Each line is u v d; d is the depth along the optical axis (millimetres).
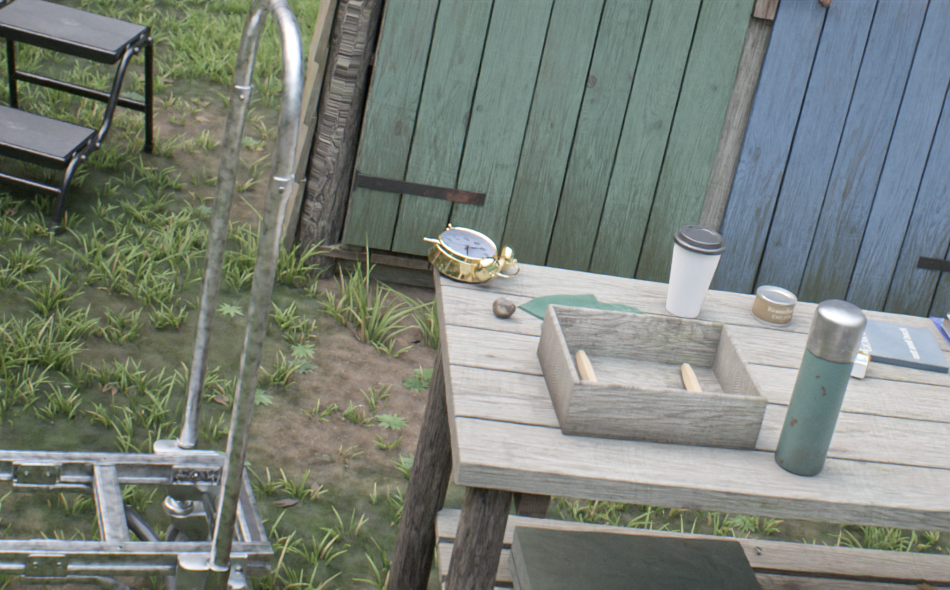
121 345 3775
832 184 4491
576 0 4215
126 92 5320
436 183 4301
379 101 4210
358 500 3407
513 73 4247
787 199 4483
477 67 4225
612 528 3052
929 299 4652
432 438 2918
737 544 2961
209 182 4769
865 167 4492
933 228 4585
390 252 4390
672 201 4428
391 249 4410
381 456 3593
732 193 4449
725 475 2381
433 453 2925
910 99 4453
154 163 4828
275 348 3944
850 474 2464
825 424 2406
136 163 4796
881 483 2457
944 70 4444
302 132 4418
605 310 2619
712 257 2840
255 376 2527
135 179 4685
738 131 4424
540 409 2448
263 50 6040
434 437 2917
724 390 2612
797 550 3117
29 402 3447
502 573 2833
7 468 2781
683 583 2802
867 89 4423
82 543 2598
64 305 3873
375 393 3853
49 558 2549
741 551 2941
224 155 2797
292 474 3441
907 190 4535
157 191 4642
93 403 3440
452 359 2534
